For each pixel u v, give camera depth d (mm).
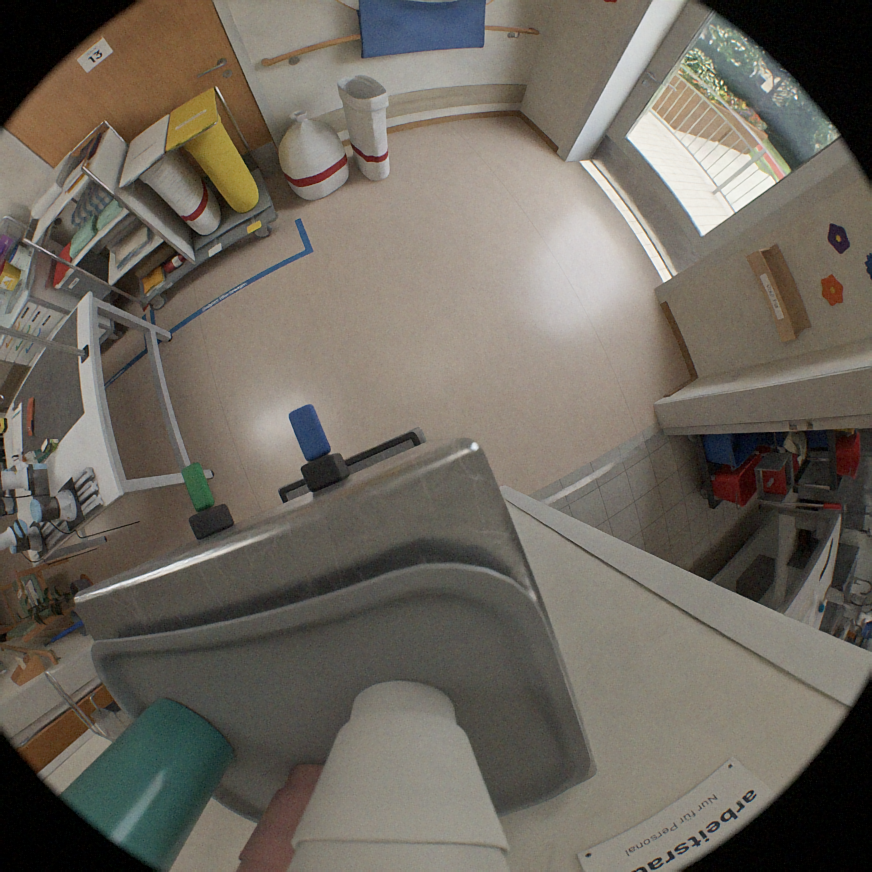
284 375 1541
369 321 1556
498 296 1571
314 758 130
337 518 141
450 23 676
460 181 1594
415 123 1563
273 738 131
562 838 84
